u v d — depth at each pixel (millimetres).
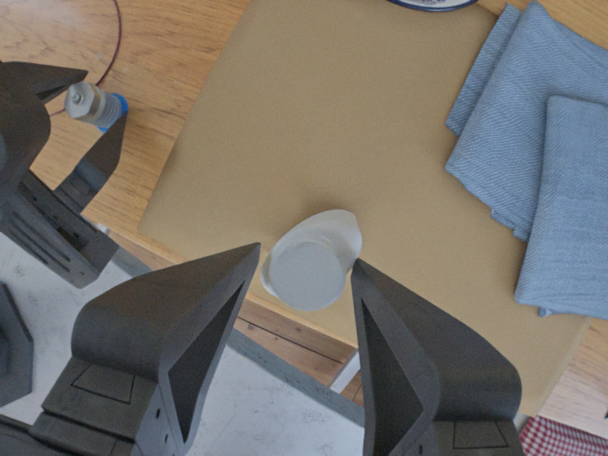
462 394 59
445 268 237
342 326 242
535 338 237
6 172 78
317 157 236
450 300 238
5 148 72
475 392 59
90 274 163
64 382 53
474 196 233
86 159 170
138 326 60
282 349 1121
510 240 234
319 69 232
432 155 232
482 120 212
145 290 73
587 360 237
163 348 59
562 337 236
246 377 359
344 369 976
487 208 233
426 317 85
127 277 357
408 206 235
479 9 223
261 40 232
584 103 204
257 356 379
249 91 234
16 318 359
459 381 60
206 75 235
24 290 366
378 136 233
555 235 207
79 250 184
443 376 61
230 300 111
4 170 75
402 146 233
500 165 218
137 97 238
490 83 212
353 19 228
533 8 198
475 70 223
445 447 55
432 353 67
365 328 110
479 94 224
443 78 228
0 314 361
